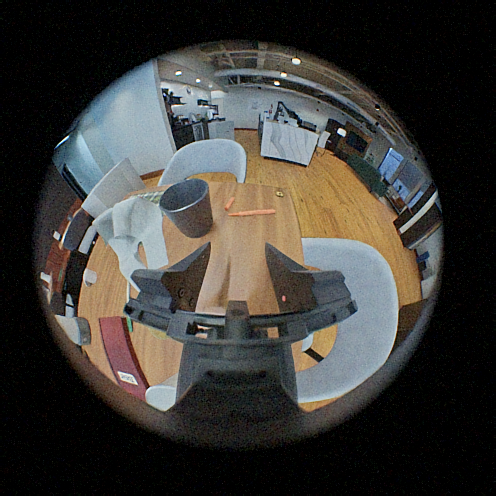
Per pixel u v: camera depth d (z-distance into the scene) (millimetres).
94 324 101
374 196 1934
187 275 77
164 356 114
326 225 1177
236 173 581
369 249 191
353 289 242
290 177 1663
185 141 1639
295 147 1604
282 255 95
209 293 174
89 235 608
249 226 234
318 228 1151
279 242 217
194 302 89
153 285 51
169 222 244
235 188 296
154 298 55
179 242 218
